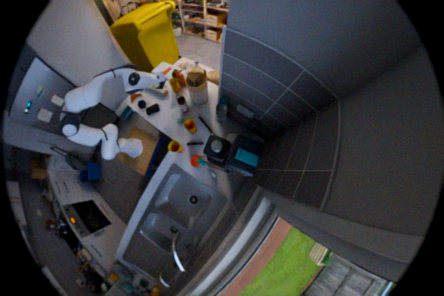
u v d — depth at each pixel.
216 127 0.850
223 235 0.498
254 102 0.549
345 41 0.119
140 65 1.426
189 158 0.778
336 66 0.185
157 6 0.767
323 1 0.080
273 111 0.523
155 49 1.264
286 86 0.356
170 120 0.829
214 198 0.727
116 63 1.016
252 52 0.311
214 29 2.250
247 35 0.262
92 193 1.100
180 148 0.691
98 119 1.195
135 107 0.827
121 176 1.430
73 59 0.424
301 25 0.161
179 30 2.155
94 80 0.276
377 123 0.108
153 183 0.707
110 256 0.560
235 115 0.788
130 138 0.874
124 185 1.404
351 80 0.179
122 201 1.332
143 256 0.540
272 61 0.302
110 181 1.374
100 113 1.190
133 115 1.694
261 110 0.573
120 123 1.633
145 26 0.853
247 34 0.264
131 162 0.834
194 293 0.268
